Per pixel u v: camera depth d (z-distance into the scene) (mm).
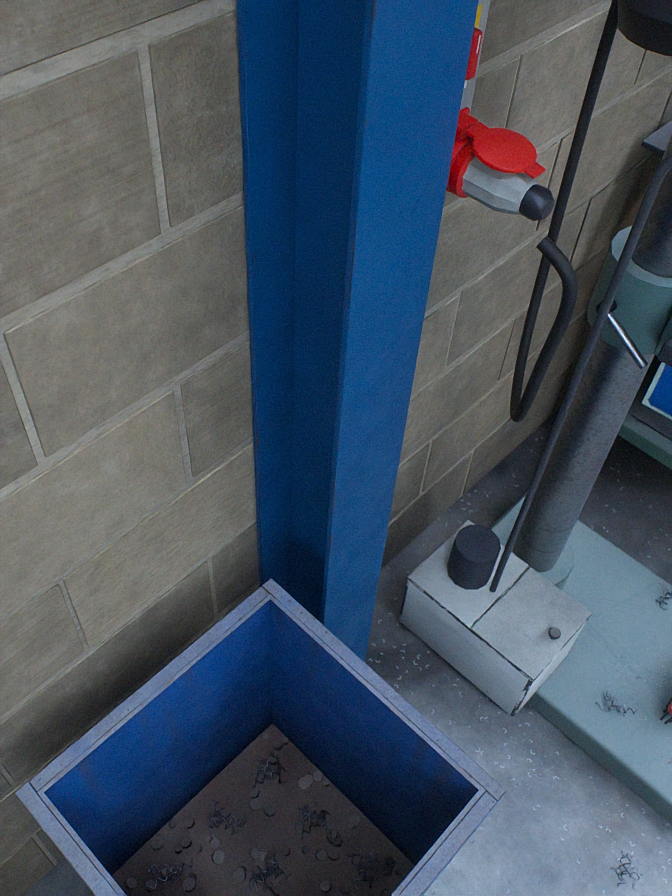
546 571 1851
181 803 1497
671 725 1734
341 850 1439
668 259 1201
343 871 1418
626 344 1258
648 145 1620
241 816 1465
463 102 962
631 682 1789
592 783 1727
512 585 1715
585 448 1525
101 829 1288
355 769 1420
